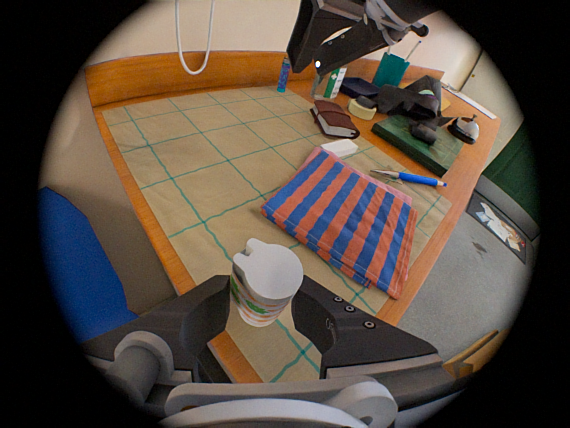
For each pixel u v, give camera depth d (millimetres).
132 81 284
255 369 129
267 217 204
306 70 498
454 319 1175
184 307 93
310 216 212
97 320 434
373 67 668
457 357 947
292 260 117
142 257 577
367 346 73
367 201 248
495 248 1710
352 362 65
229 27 335
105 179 368
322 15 132
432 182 314
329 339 96
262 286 104
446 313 1192
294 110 383
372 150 350
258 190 232
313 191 238
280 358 136
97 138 313
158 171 217
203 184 220
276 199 213
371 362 65
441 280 1348
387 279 190
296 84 481
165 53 294
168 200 197
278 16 373
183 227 183
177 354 64
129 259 546
